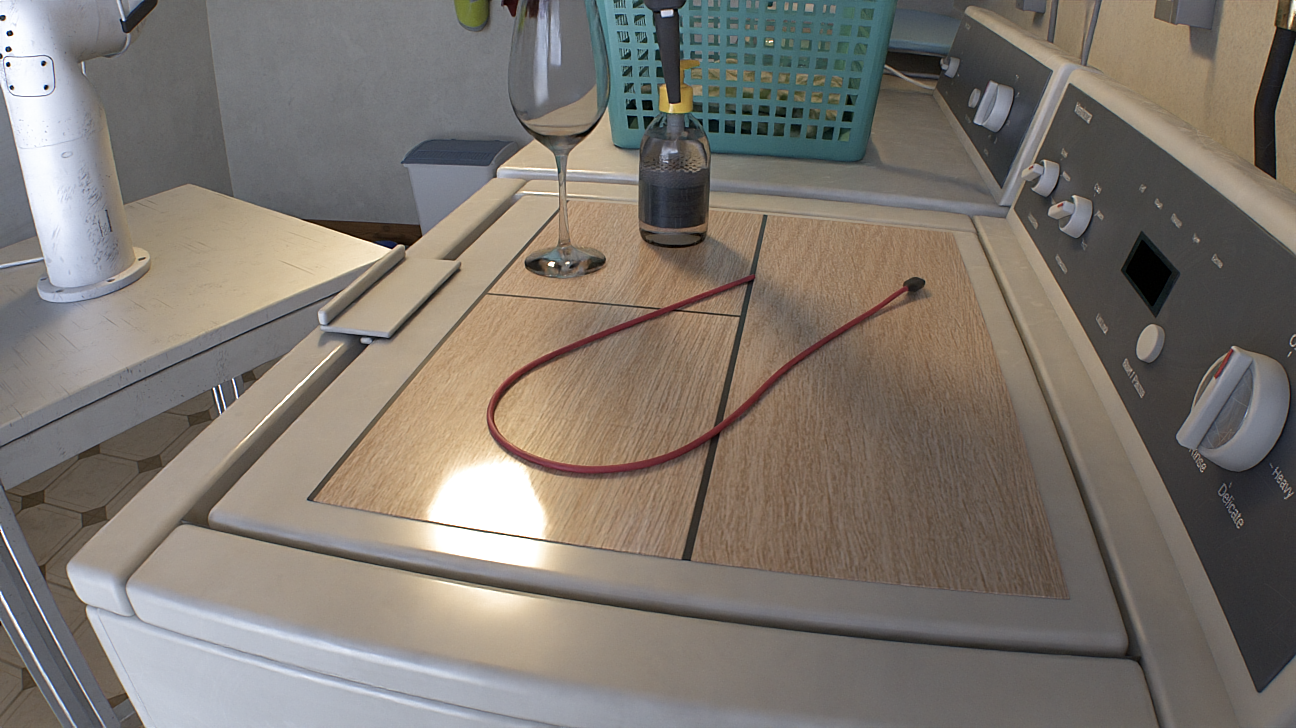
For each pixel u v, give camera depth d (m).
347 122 3.095
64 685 0.634
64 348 0.654
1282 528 0.321
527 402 0.534
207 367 0.694
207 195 1.026
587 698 0.340
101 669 1.400
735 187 0.962
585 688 0.342
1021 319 0.657
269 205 3.334
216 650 0.385
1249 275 0.403
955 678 0.342
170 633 0.390
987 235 0.825
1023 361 0.590
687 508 0.444
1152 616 0.366
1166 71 0.885
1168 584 0.385
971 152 1.098
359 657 0.358
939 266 0.742
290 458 0.477
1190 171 0.498
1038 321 0.651
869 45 0.956
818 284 0.700
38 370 0.619
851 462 0.480
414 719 0.372
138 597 0.379
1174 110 0.863
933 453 0.487
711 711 0.333
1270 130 0.582
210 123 3.121
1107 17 1.092
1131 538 0.418
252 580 0.388
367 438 0.496
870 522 0.433
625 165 1.011
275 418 0.521
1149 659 0.344
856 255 0.760
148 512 0.428
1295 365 0.345
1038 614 0.372
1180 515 0.406
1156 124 0.572
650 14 0.974
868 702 0.333
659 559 0.410
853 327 0.631
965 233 0.824
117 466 1.975
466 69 2.915
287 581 0.389
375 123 3.076
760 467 0.476
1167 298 0.489
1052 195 0.747
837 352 0.596
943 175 1.011
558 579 0.399
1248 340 0.390
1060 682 0.336
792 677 0.346
